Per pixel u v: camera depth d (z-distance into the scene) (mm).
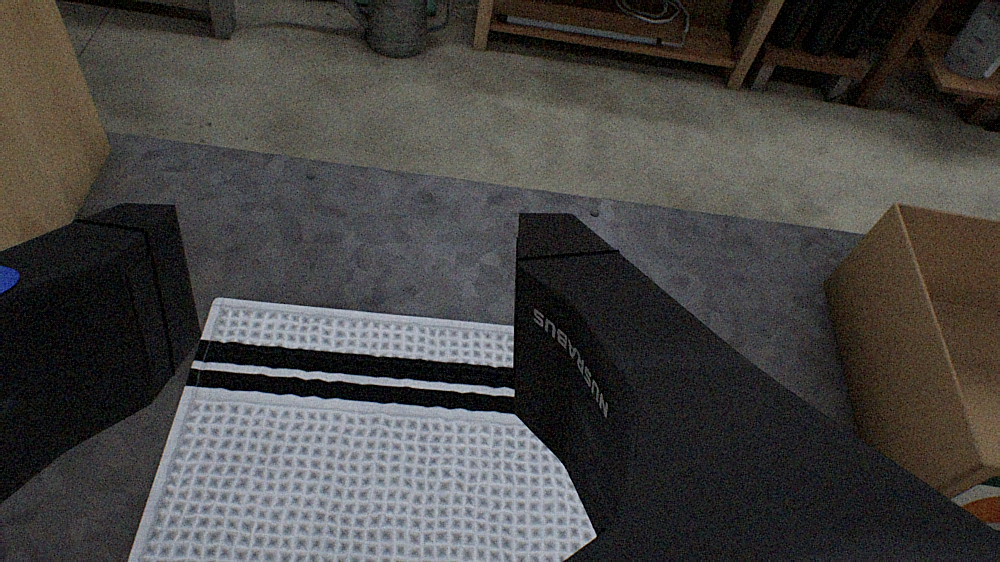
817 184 2062
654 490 61
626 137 2057
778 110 2246
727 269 643
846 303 606
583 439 90
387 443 494
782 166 2086
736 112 2206
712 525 57
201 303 540
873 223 1999
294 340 530
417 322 556
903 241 542
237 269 563
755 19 2109
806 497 60
